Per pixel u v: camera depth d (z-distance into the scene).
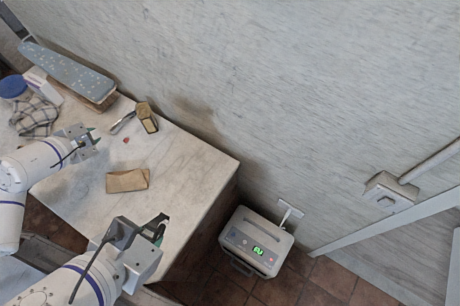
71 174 0.997
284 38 0.473
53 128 1.086
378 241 1.731
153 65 0.832
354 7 0.366
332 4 0.379
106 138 1.062
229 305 1.586
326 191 0.857
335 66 0.459
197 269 1.460
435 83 0.385
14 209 0.734
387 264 1.671
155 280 0.839
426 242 1.724
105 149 1.041
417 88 0.406
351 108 0.514
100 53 0.993
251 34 0.509
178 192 0.961
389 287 1.615
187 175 0.989
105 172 0.999
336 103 0.526
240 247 1.253
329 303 1.583
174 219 0.919
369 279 1.635
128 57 0.886
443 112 0.413
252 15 0.472
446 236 1.738
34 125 1.040
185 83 0.809
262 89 0.623
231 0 0.472
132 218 0.923
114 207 0.941
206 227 1.133
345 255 1.697
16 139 1.066
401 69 0.397
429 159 0.490
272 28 0.470
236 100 0.724
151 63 0.829
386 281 1.629
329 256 1.695
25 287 0.889
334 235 1.139
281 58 0.514
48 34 1.146
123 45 0.838
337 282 1.631
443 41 0.338
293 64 0.509
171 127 1.080
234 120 0.823
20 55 2.258
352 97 0.491
